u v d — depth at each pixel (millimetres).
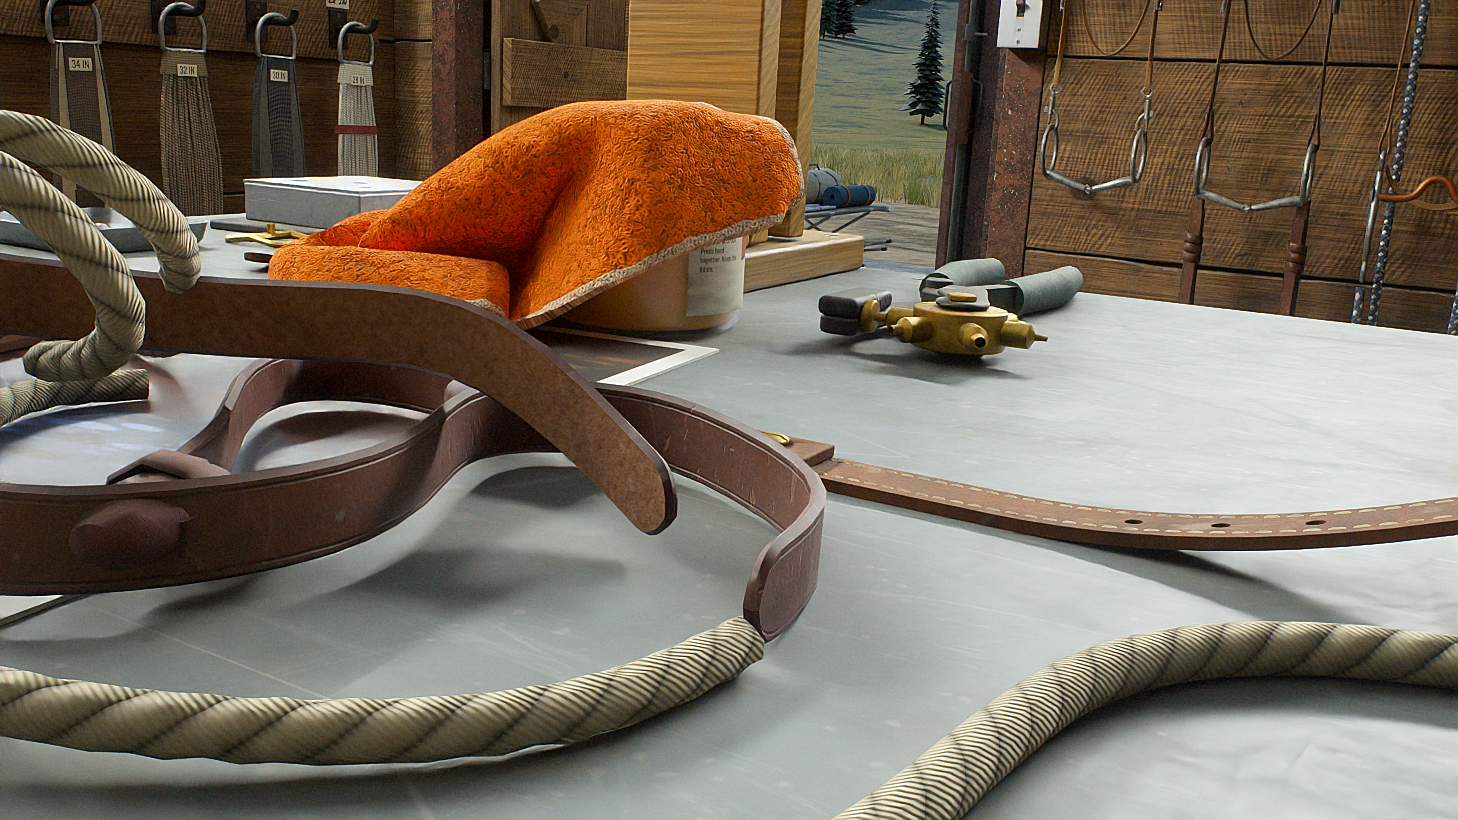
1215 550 260
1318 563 271
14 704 161
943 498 293
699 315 490
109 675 192
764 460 276
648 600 232
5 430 316
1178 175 1783
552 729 173
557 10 2564
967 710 196
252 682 193
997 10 5648
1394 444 382
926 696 200
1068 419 392
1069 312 616
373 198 745
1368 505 316
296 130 2202
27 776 164
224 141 2161
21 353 403
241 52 2162
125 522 204
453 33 2382
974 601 240
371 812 160
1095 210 1850
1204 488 324
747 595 206
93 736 161
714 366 444
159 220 250
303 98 2293
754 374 435
